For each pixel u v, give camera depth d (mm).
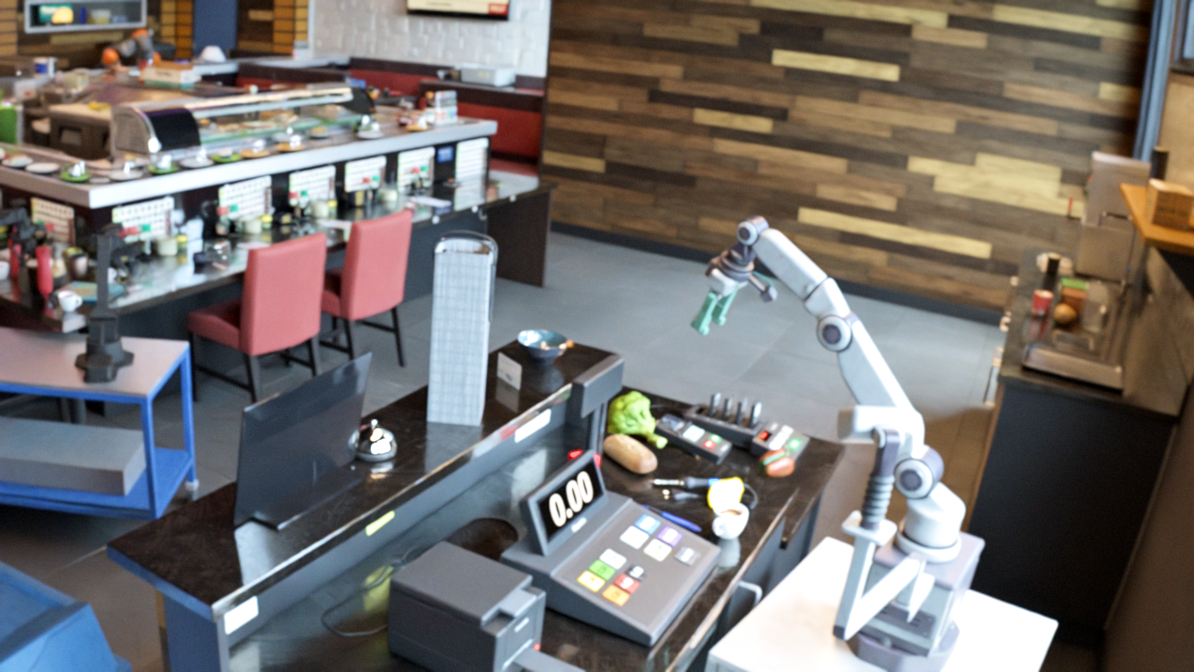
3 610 1607
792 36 6564
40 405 4297
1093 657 2717
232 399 4530
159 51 11515
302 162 4969
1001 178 5940
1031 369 2813
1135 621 2338
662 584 1641
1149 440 2549
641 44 7230
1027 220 5889
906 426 1206
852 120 6455
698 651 1759
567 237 7873
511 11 10397
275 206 4897
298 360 4539
